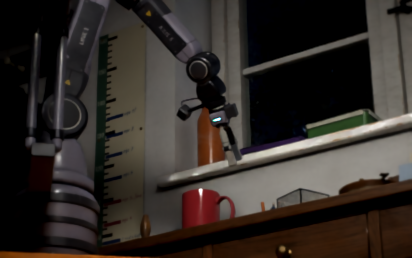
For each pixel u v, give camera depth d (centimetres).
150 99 287.8
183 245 212.2
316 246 194.8
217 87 215.8
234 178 262.9
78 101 199.2
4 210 291.2
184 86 288.6
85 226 187.5
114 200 282.7
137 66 294.5
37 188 185.1
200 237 209.1
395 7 274.2
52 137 174.1
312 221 197.2
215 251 207.2
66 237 184.0
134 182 280.8
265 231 202.3
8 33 319.2
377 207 190.6
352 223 192.3
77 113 197.9
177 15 294.4
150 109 286.6
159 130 282.2
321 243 194.5
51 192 186.5
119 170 285.3
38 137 196.3
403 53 271.3
